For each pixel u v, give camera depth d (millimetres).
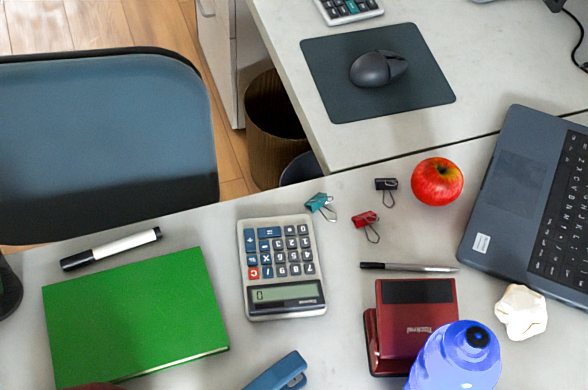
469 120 1093
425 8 1244
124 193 1057
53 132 919
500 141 1051
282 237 937
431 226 974
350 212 982
